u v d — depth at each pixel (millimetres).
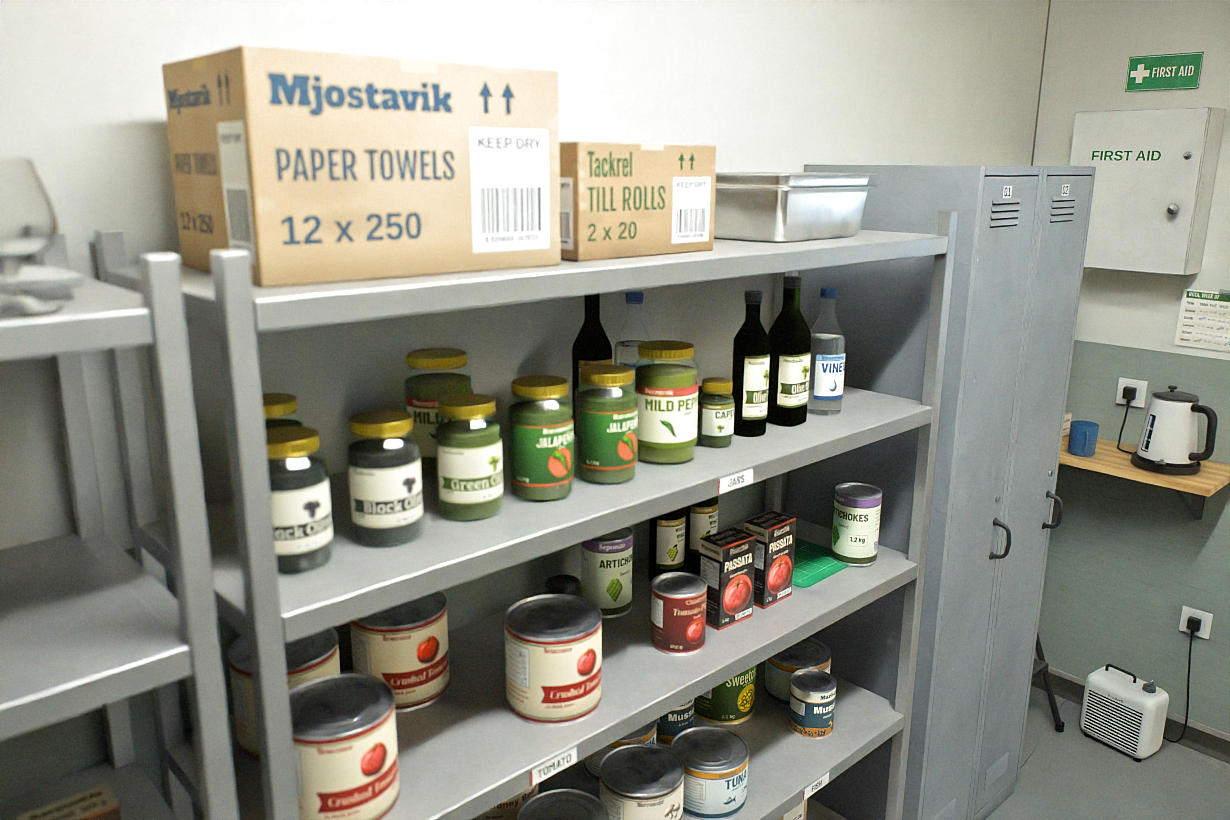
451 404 1338
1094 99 2958
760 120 2168
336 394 1571
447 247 1215
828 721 2121
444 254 1214
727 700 2157
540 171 1284
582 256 1388
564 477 1444
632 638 1779
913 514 2114
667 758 1803
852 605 1956
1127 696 2958
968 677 2415
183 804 1472
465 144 1202
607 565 1831
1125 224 2807
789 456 1704
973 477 2221
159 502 1408
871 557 2103
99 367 1318
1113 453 2948
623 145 1403
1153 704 2911
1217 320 2806
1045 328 2343
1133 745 2957
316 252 1106
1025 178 2121
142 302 967
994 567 2400
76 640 1022
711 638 1781
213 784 1059
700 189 1534
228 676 1533
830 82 2318
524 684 1495
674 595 1690
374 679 1348
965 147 2818
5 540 1278
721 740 1934
